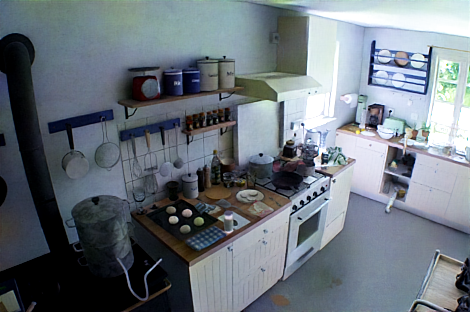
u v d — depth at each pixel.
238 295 1.911
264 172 2.338
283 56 2.501
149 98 1.603
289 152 2.801
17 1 1.078
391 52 3.561
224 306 1.826
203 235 1.641
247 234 1.783
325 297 2.216
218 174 2.245
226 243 1.638
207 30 1.949
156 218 1.821
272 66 2.542
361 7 1.996
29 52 1.194
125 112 1.684
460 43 2.900
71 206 1.574
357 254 2.703
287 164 2.487
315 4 2.077
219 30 2.022
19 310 0.706
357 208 3.509
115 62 1.556
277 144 2.767
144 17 1.598
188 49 1.885
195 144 2.142
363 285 2.312
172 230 1.708
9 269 1.300
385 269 2.475
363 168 3.646
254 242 1.866
